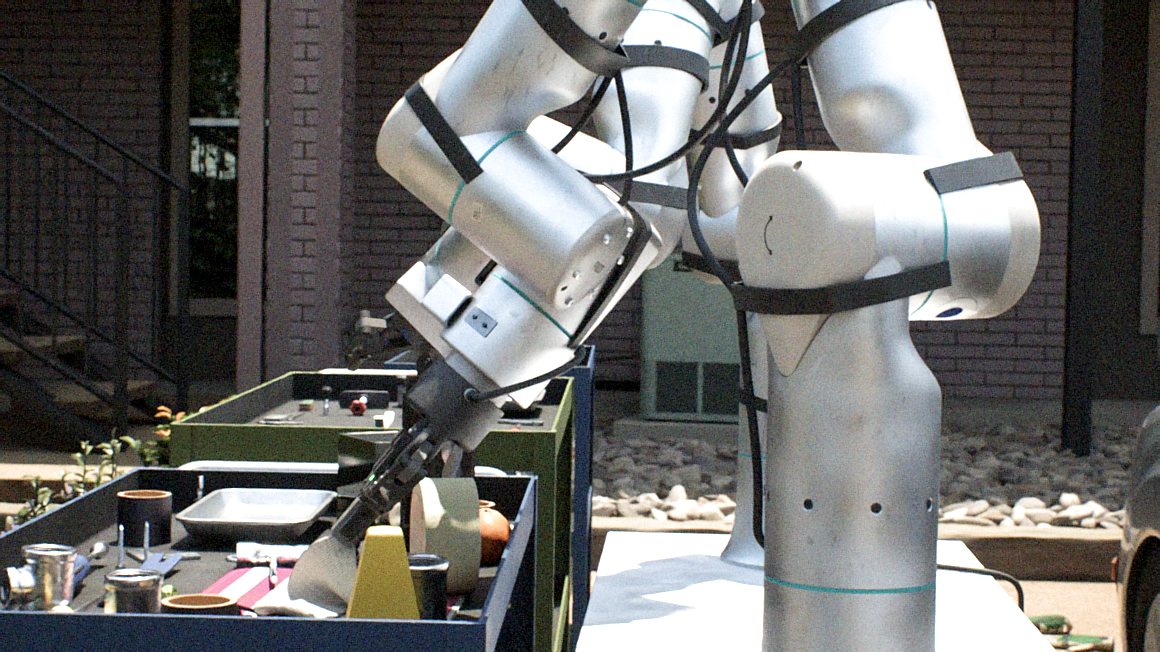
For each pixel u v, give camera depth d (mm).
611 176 1645
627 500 6578
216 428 2636
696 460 7678
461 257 1879
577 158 1921
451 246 1894
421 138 1636
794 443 1408
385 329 2040
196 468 2377
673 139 1971
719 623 1882
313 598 1762
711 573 2155
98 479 3384
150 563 1906
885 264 1382
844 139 1499
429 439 1686
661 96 1970
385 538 1510
